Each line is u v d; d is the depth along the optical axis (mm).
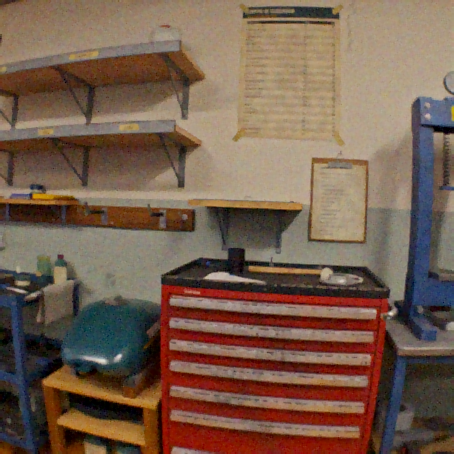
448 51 1433
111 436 1244
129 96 1670
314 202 1548
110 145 1649
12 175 1792
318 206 1545
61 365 1786
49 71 1448
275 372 1124
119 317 1326
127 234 1693
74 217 1714
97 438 1347
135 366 1240
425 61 1453
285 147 1567
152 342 1336
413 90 1469
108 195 1702
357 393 1093
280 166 1574
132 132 1306
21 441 1323
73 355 1188
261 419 1145
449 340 1080
